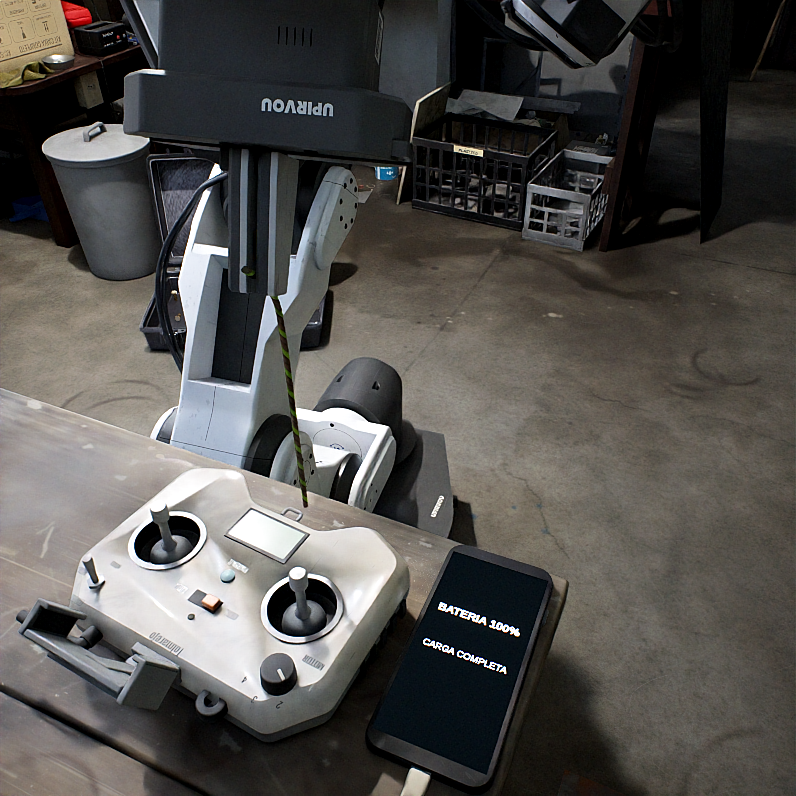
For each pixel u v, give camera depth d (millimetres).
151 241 2425
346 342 2160
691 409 1910
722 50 2570
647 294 2353
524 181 2587
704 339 2155
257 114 300
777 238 2635
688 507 1648
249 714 396
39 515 561
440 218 2795
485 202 2806
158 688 366
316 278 925
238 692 398
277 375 938
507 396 1958
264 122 300
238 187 319
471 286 2403
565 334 2182
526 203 2585
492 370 2048
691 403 1929
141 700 357
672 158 3224
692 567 1520
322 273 941
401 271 2484
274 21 295
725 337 2162
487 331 2199
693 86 3994
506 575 501
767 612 1437
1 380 2030
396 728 420
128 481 588
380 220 2787
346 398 1380
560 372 2038
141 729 432
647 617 1428
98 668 360
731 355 2092
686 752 1230
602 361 2076
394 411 1442
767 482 1706
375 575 456
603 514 1633
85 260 2556
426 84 3092
